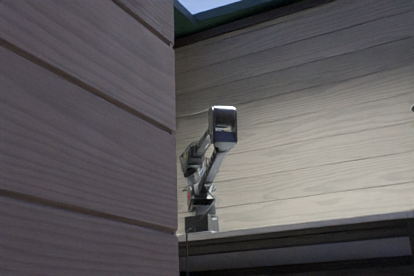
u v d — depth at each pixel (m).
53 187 0.607
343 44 3.185
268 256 2.447
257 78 3.414
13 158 0.561
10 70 0.580
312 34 3.305
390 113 2.938
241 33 3.569
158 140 0.837
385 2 3.126
